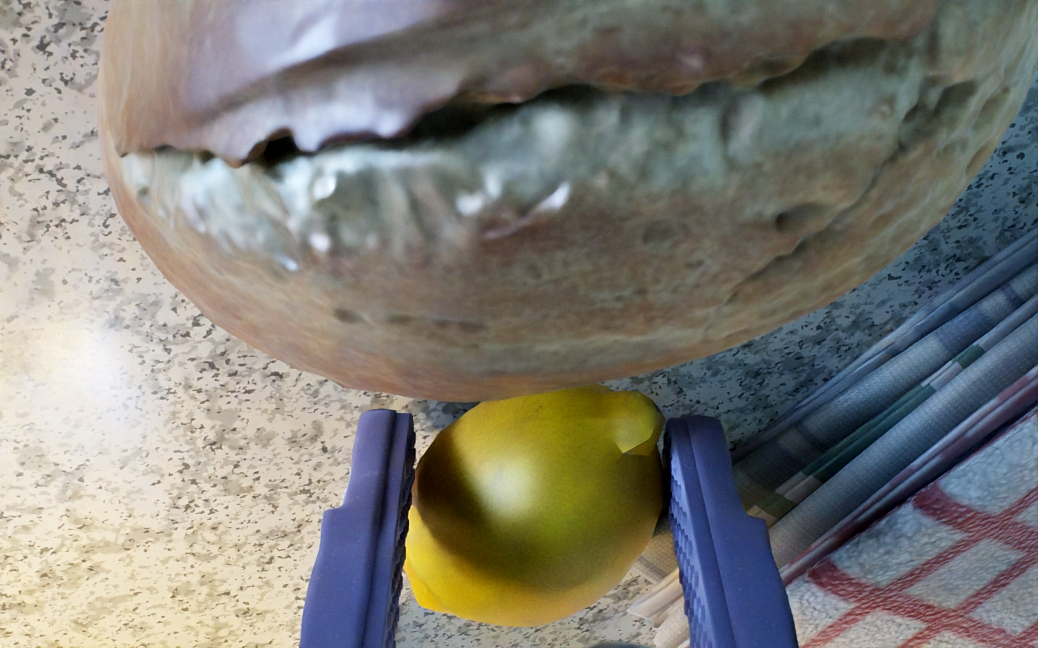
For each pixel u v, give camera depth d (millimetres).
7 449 256
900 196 155
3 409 248
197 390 256
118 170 175
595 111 140
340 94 137
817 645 290
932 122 153
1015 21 150
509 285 151
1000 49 151
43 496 267
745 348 281
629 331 158
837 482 276
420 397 178
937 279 279
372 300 156
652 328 159
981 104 155
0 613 289
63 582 286
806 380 293
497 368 164
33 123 208
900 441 270
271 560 296
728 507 228
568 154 140
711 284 154
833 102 143
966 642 309
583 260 148
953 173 161
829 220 152
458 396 176
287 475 278
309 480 281
